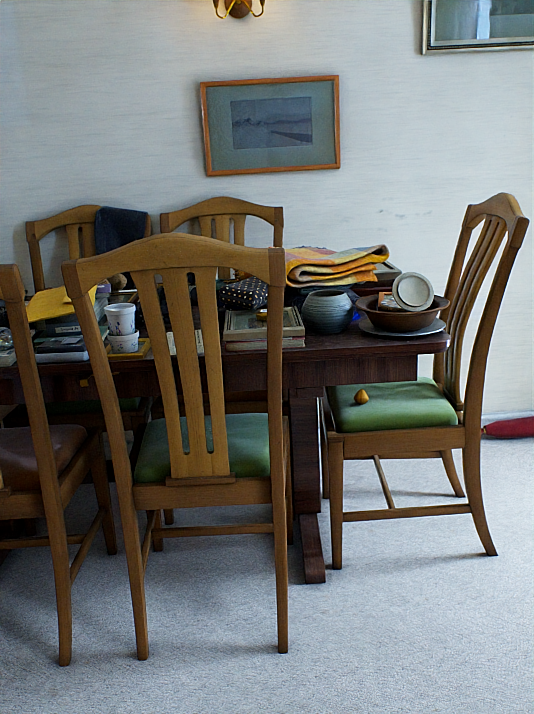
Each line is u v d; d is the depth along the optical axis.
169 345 1.602
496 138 2.471
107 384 1.474
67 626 1.637
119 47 2.297
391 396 1.987
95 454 1.911
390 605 1.782
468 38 2.350
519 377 2.765
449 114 2.435
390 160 2.470
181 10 2.276
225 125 2.378
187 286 1.351
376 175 2.483
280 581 1.630
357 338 1.587
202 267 1.325
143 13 2.271
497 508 2.223
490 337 1.744
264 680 1.552
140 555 1.649
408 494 2.347
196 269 1.327
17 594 1.920
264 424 1.836
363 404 1.927
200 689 1.537
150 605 1.839
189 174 2.438
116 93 2.340
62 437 1.825
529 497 2.280
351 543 2.075
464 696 1.473
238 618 1.767
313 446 2.044
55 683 1.579
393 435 1.825
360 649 1.631
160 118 2.374
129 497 1.583
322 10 2.304
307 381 1.608
